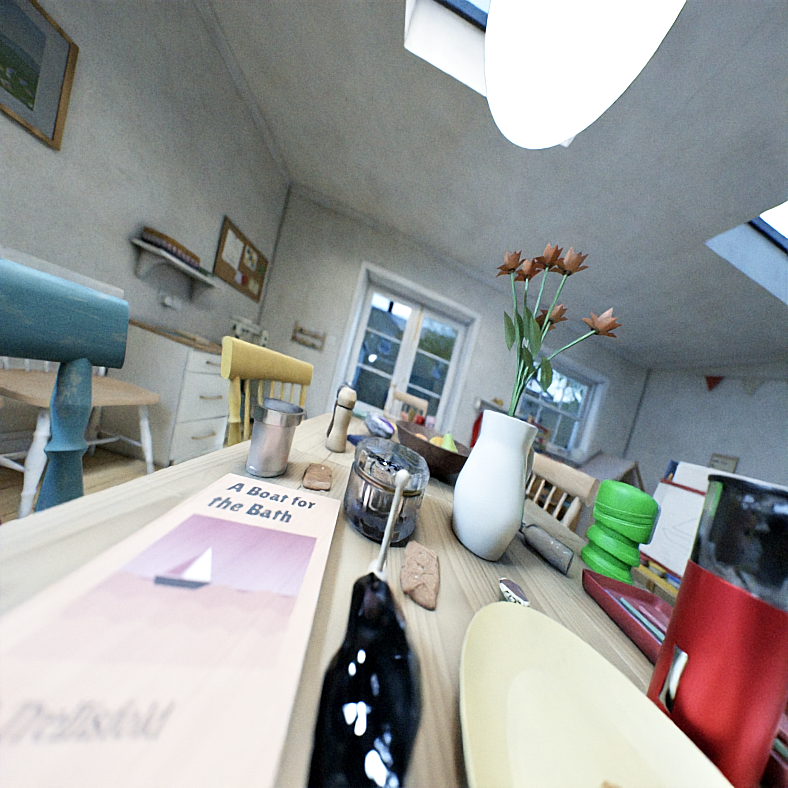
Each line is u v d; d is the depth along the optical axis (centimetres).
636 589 29.2
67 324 20.7
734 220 111.0
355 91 123.2
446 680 12.9
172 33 100.0
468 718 10.1
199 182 131.0
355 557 19.8
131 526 14.3
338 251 224.0
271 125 160.6
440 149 136.8
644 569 116.1
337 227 221.9
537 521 49.1
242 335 167.9
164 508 16.7
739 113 80.7
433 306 256.2
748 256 131.2
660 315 192.4
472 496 27.4
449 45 101.8
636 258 153.0
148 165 105.2
